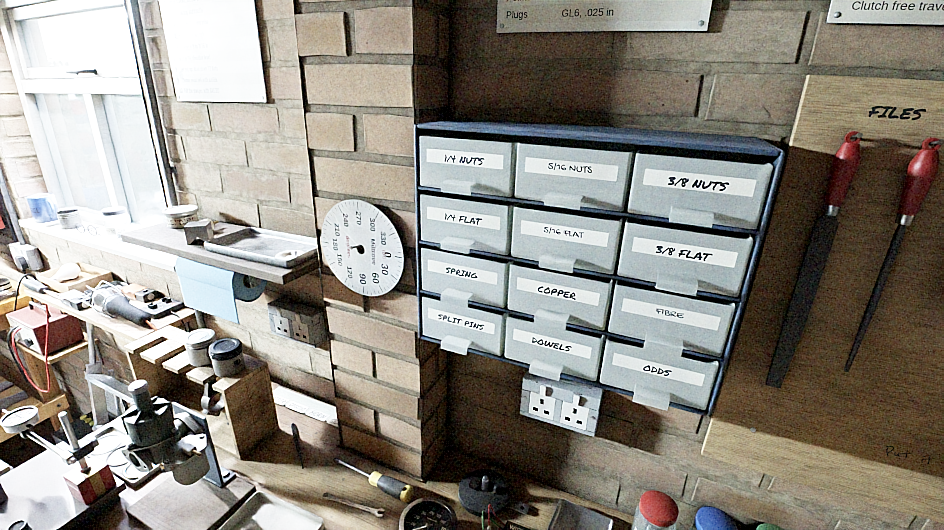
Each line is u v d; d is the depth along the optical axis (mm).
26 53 1455
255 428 992
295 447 1004
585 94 654
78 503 795
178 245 929
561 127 609
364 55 666
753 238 490
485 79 709
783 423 658
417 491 910
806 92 518
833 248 558
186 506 829
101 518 816
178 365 968
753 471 738
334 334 904
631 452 828
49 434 2157
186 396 1142
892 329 559
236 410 934
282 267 833
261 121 937
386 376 875
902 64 494
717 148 459
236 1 853
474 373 923
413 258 755
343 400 957
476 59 705
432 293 681
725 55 566
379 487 901
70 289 1317
